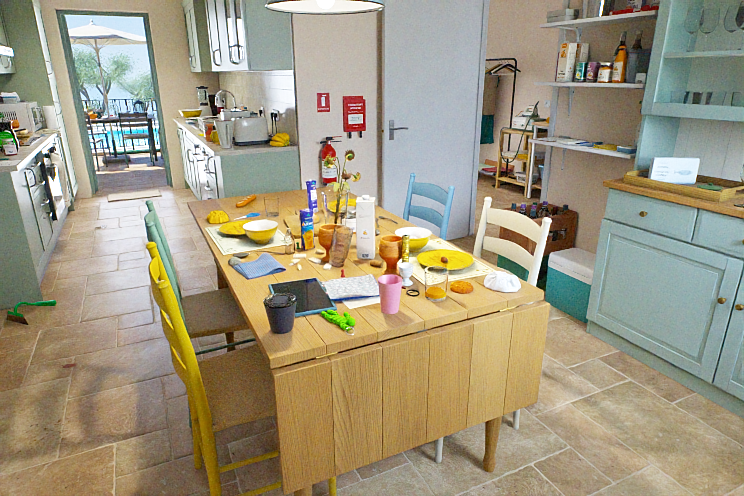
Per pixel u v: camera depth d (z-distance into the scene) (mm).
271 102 4144
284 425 1257
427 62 3756
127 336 2832
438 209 4223
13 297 3171
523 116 5930
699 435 2026
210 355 2633
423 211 2556
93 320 3023
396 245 1647
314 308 1450
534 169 6300
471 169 4261
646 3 2657
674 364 2343
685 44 2416
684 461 1892
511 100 6487
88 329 2914
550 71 5826
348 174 1764
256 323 1386
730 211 2005
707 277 2145
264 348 1261
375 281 1607
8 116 4572
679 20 2349
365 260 1844
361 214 1803
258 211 2511
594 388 2331
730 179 2395
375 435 1404
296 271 1747
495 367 1538
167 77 6021
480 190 6226
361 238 1833
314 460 1335
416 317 1412
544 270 3432
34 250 3282
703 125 2470
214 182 3916
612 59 2890
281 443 1270
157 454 1951
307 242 1942
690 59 2464
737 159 2354
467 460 1907
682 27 2372
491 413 1597
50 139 4357
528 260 1895
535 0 5869
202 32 5239
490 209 2076
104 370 2509
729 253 2049
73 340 2795
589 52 3024
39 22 5061
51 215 3781
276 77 3899
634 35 2746
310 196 2435
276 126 4116
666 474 1834
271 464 1896
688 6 2347
